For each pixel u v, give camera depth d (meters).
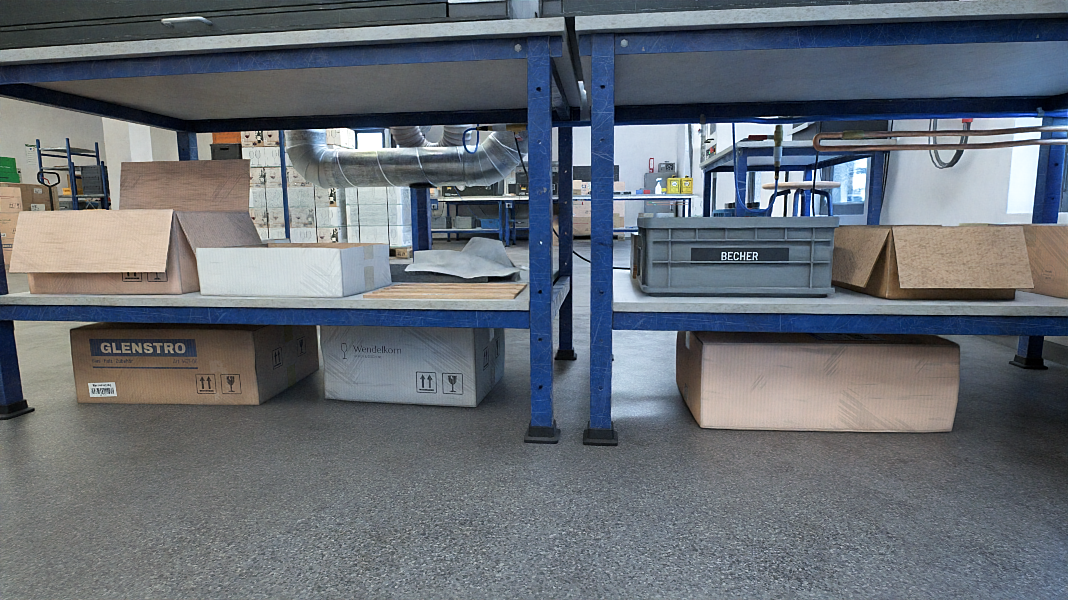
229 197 1.587
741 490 0.978
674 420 1.320
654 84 1.498
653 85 1.510
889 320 1.096
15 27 1.233
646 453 1.137
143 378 1.451
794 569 0.755
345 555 0.796
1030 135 2.002
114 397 1.461
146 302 1.272
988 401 1.428
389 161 2.010
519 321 1.182
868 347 1.207
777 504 0.928
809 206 3.861
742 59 1.262
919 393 1.212
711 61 1.278
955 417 1.318
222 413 1.388
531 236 1.147
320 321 1.234
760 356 1.229
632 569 0.760
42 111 11.424
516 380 1.659
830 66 1.321
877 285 1.184
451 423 1.313
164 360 1.441
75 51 1.182
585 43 1.086
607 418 1.181
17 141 10.934
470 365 1.408
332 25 1.151
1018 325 1.069
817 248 1.167
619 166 12.081
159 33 1.196
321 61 1.150
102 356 1.447
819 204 4.243
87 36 1.216
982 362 1.810
